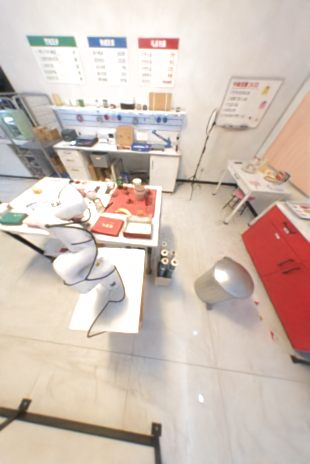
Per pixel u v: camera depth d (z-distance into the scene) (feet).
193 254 5.777
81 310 2.113
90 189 4.331
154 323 4.078
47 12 4.858
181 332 3.946
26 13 4.925
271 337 3.919
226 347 3.744
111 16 4.775
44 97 6.540
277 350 3.728
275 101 6.036
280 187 5.103
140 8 4.588
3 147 7.791
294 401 3.127
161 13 4.618
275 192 5.142
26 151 8.180
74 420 2.877
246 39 4.839
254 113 6.420
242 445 2.726
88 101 6.802
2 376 3.276
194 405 3.052
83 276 1.528
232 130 7.098
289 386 3.283
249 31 4.704
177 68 5.579
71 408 2.982
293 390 3.241
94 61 5.674
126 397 3.105
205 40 4.954
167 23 4.760
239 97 6.038
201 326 4.056
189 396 3.138
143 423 2.873
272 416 2.976
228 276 3.168
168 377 3.333
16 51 5.708
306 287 3.426
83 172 8.193
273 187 5.172
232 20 4.573
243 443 2.742
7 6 4.852
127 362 3.494
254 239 5.363
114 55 5.480
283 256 4.107
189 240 6.293
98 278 1.545
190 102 6.390
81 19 4.895
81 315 2.068
